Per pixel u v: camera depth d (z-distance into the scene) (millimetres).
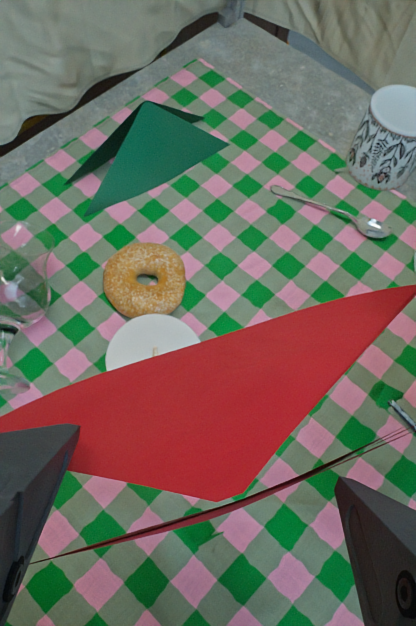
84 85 640
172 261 505
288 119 641
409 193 594
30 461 104
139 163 548
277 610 388
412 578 94
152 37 657
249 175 594
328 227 564
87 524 410
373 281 533
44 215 553
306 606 391
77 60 607
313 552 409
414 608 92
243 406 142
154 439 139
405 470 437
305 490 424
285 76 681
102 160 579
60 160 591
